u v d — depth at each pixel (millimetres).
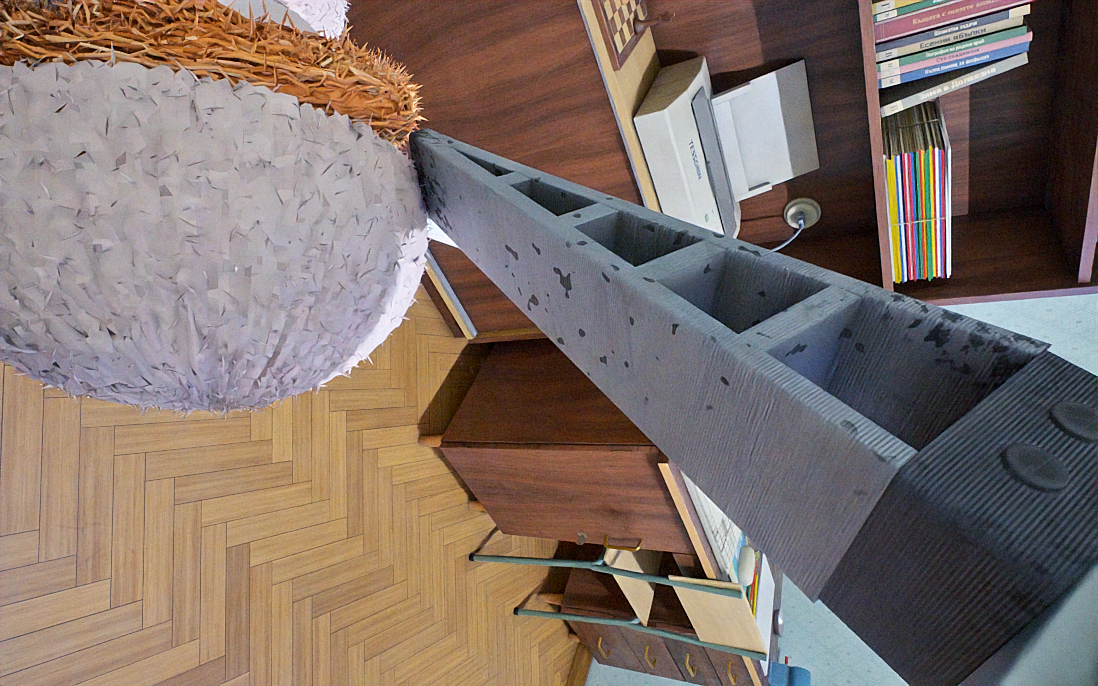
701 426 66
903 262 1235
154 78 71
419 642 1625
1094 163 980
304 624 1324
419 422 1685
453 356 1835
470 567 1835
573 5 1077
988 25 958
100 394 79
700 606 1576
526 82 1202
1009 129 1233
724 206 1362
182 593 1108
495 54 1185
